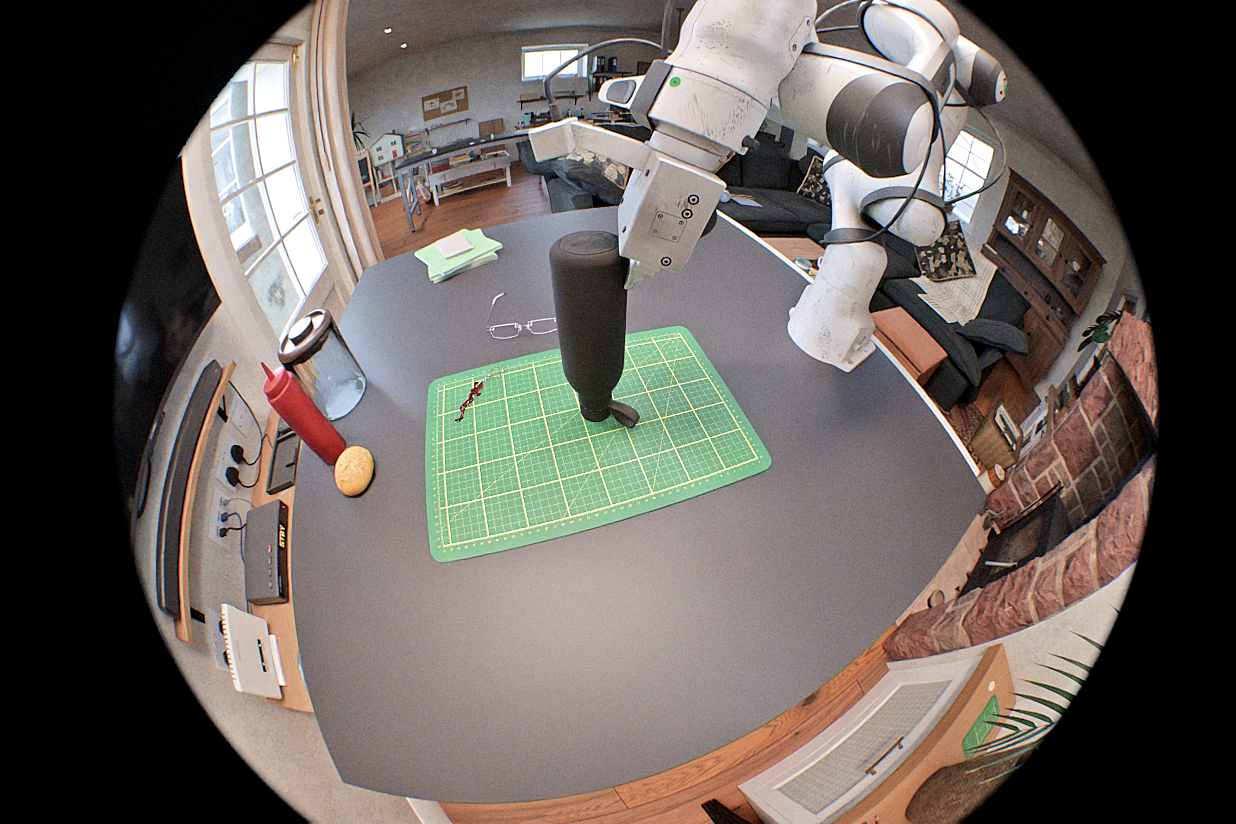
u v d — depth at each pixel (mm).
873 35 112
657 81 156
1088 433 424
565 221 901
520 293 651
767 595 330
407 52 2055
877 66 99
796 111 172
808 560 355
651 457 434
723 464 432
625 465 425
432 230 2785
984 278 1413
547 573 339
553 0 1653
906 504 397
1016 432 1263
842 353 547
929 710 374
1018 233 1490
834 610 313
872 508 396
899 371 584
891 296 1754
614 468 422
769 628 306
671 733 233
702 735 230
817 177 2457
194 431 237
